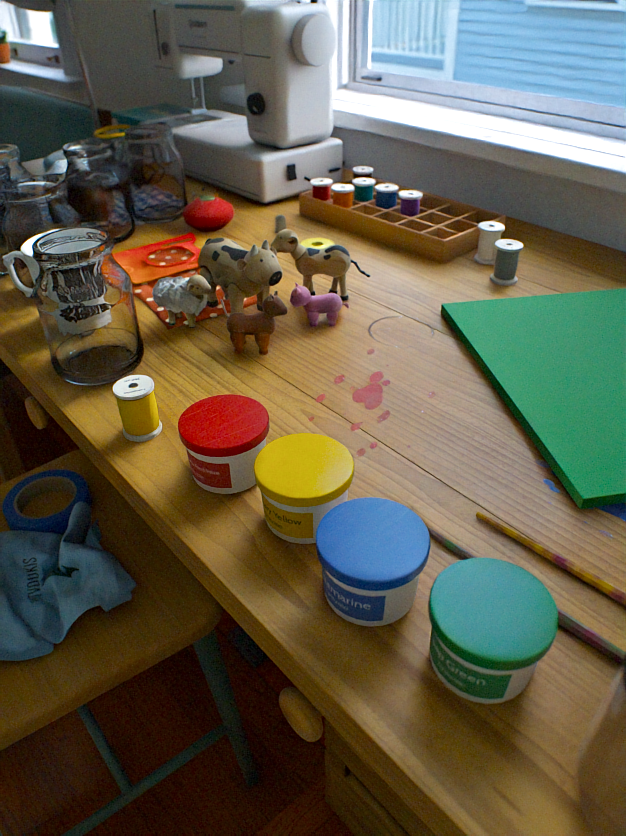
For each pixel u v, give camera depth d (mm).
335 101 1122
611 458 469
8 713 627
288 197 1020
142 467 489
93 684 657
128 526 837
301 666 351
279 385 578
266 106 939
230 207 899
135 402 494
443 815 288
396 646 359
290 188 996
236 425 450
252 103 939
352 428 523
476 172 961
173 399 563
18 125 1588
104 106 1844
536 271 772
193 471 463
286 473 408
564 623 362
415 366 600
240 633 1191
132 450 506
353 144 1131
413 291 731
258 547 421
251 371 598
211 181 1061
